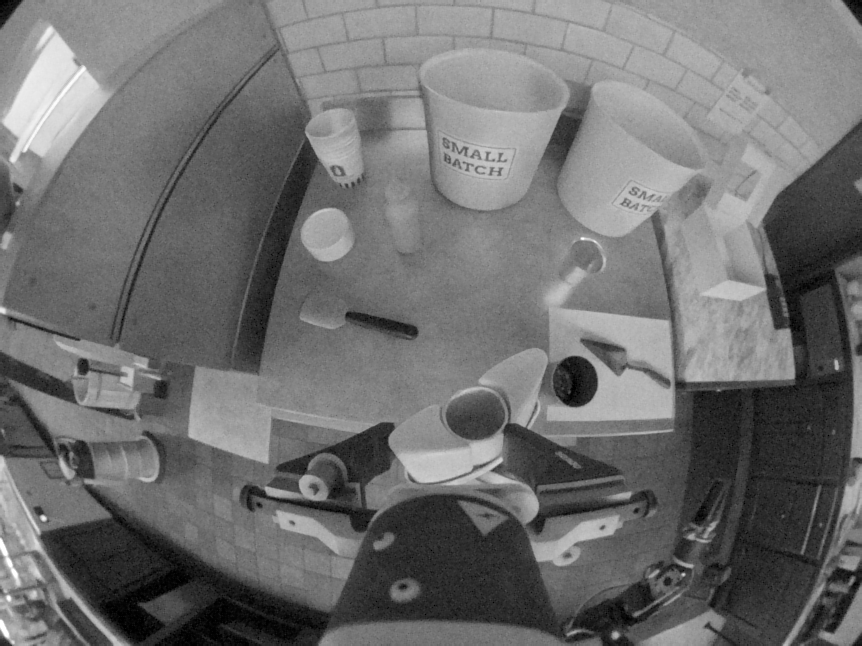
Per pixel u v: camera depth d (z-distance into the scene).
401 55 0.455
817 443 0.569
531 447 0.144
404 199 0.406
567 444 0.507
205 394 0.780
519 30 0.364
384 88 0.549
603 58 0.374
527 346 0.505
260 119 0.423
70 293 0.149
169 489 1.230
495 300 0.526
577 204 0.527
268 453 0.737
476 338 0.511
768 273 0.509
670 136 0.388
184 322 0.349
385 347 0.511
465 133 0.379
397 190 0.398
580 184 0.483
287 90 0.471
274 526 1.205
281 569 1.136
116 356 0.302
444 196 0.585
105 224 0.183
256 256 0.531
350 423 0.529
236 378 0.791
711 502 0.272
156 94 0.182
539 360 0.185
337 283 0.543
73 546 0.485
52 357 1.481
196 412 0.765
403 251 0.541
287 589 1.101
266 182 0.508
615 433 0.460
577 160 0.458
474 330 0.514
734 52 0.187
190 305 0.360
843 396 0.445
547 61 0.425
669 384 0.465
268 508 0.097
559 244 0.552
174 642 0.457
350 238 0.542
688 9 0.164
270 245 0.572
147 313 0.274
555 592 1.075
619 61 0.367
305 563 1.153
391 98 0.549
